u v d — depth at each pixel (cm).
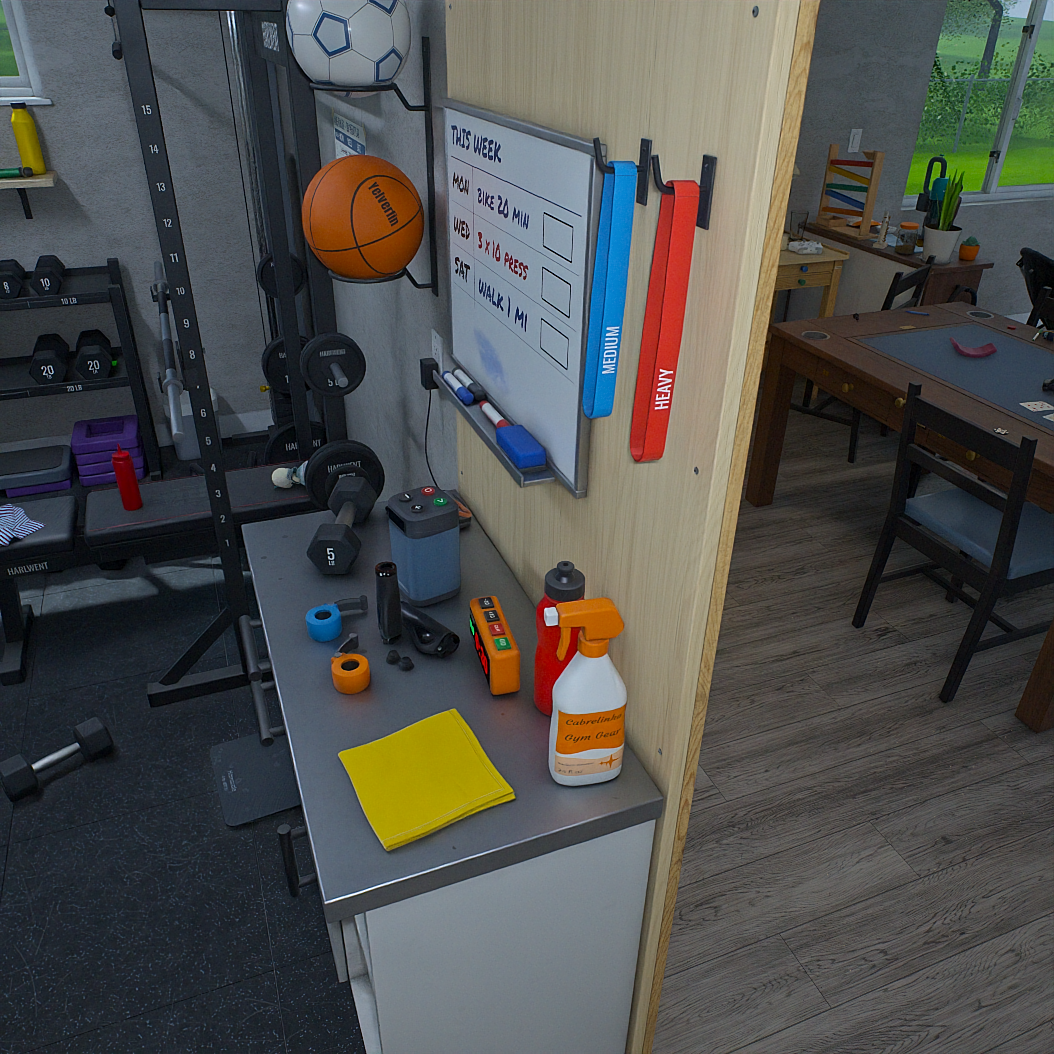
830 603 304.0
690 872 207.9
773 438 345.6
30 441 378.8
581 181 100.7
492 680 124.3
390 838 103.3
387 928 104.6
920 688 266.3
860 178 431.8
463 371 157.0
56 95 324.9
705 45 76.4
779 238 77.0
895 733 249.4
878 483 382.7
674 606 100.1
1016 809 226.2
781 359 327.9
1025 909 200.8
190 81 338.4
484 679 129.5
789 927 195.8
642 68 86.6
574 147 100.0
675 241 79.6
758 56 70.1
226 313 384.7
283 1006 177.6
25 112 317.8
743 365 82.2
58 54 319.3
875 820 222.3
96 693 256.9
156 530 257.4
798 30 68.4
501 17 117.2
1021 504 226.7
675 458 94.0
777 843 215.6
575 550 125.7
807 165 456.8
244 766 230.1
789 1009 179.7
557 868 111.5
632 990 133.6
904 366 291.8
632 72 88.4
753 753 241.7
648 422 88.0
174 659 270.8
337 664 126.6
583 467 115.7
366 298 256.5
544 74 107.8
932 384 277.5
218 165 355.8
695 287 84.5
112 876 203.3
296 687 127.2
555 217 109.1
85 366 340.8
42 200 339.2
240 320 388.3
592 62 95.9
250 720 248.3
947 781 234.1
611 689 105.2
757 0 69.0
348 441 231.7
